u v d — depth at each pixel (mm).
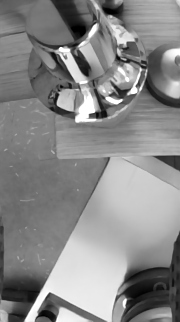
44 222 1404
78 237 559
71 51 127
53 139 1355
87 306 569
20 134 1388
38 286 1448
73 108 197
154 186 518
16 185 1417
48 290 585
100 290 560
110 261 550
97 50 135
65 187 1365
